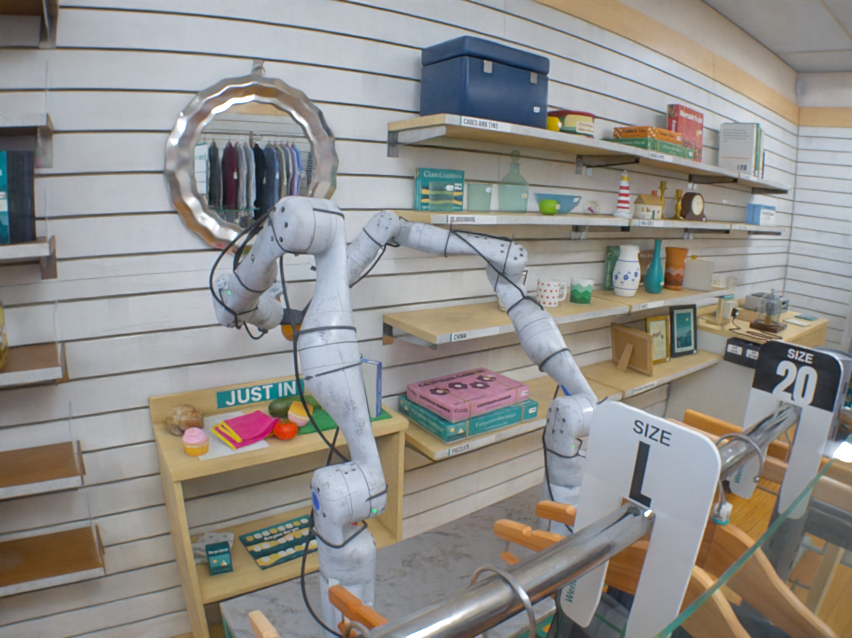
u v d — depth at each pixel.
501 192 1.851
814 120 3.301
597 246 2.215
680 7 2.324
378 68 1.492
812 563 1.923
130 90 1.142
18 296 1.076
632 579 0.423
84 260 1.155
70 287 1.146
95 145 1.115
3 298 1.055
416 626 0.224
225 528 1.490
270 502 1.572
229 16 1.223
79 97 1.067
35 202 1.061
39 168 1.051
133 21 1.094
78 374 1.191
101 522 1.278
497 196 1.845
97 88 1.096
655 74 2.251
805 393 0.478
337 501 0.737
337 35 1.399
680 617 0.159
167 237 1.262
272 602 0.901
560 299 1.890
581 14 1.896
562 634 0.487
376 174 1.566
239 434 1.249
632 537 0.306
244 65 1.276
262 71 1.307
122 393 1.265
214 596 1.205
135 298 1.244
